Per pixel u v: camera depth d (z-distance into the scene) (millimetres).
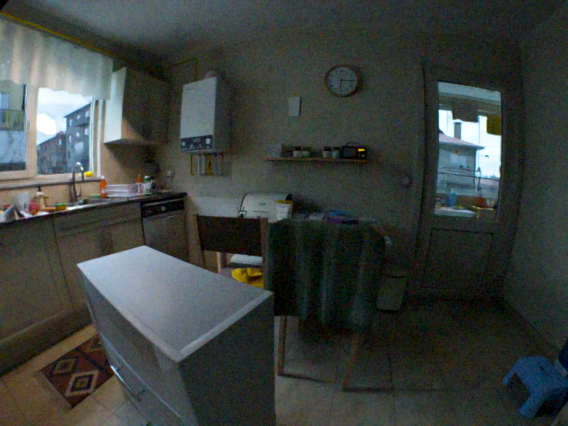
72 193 1512
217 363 453
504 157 1479
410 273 1912
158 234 2050
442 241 1800
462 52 1394
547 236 1142
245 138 2095
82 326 1268
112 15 1219
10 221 759
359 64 1687
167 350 380
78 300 1221
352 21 1604
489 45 1291
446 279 1842
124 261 792
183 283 670
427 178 1730
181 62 2075
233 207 2262
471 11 1090
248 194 1978
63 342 1055
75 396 724
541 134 1169
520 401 691
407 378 1058
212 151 2005
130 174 2221
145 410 704
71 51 1147
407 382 1029
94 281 600
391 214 1872
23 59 841
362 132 1809
